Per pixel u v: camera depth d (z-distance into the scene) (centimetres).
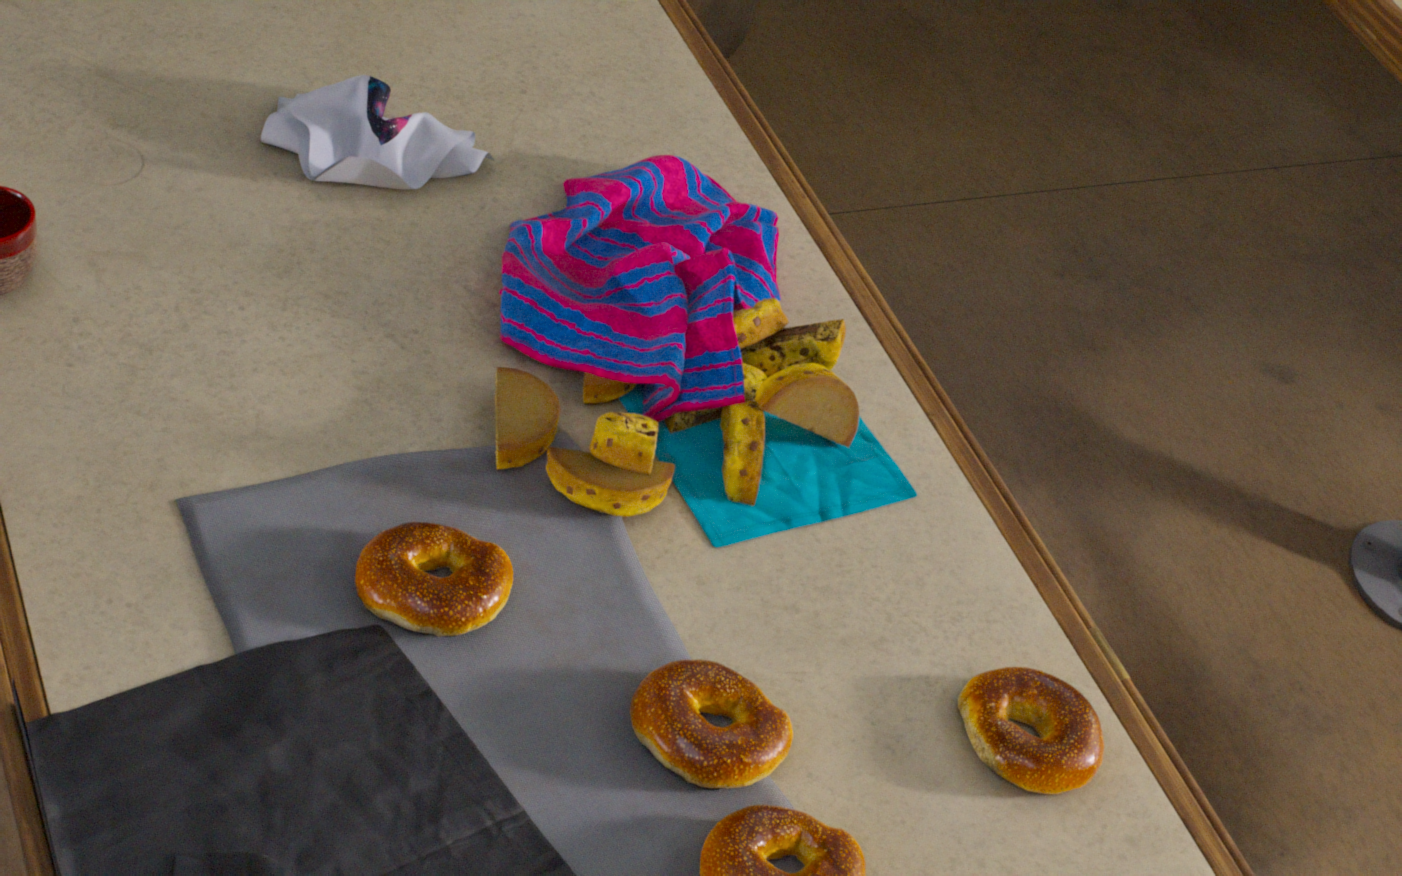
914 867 135.3
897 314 295.4
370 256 168.3
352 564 144.8
